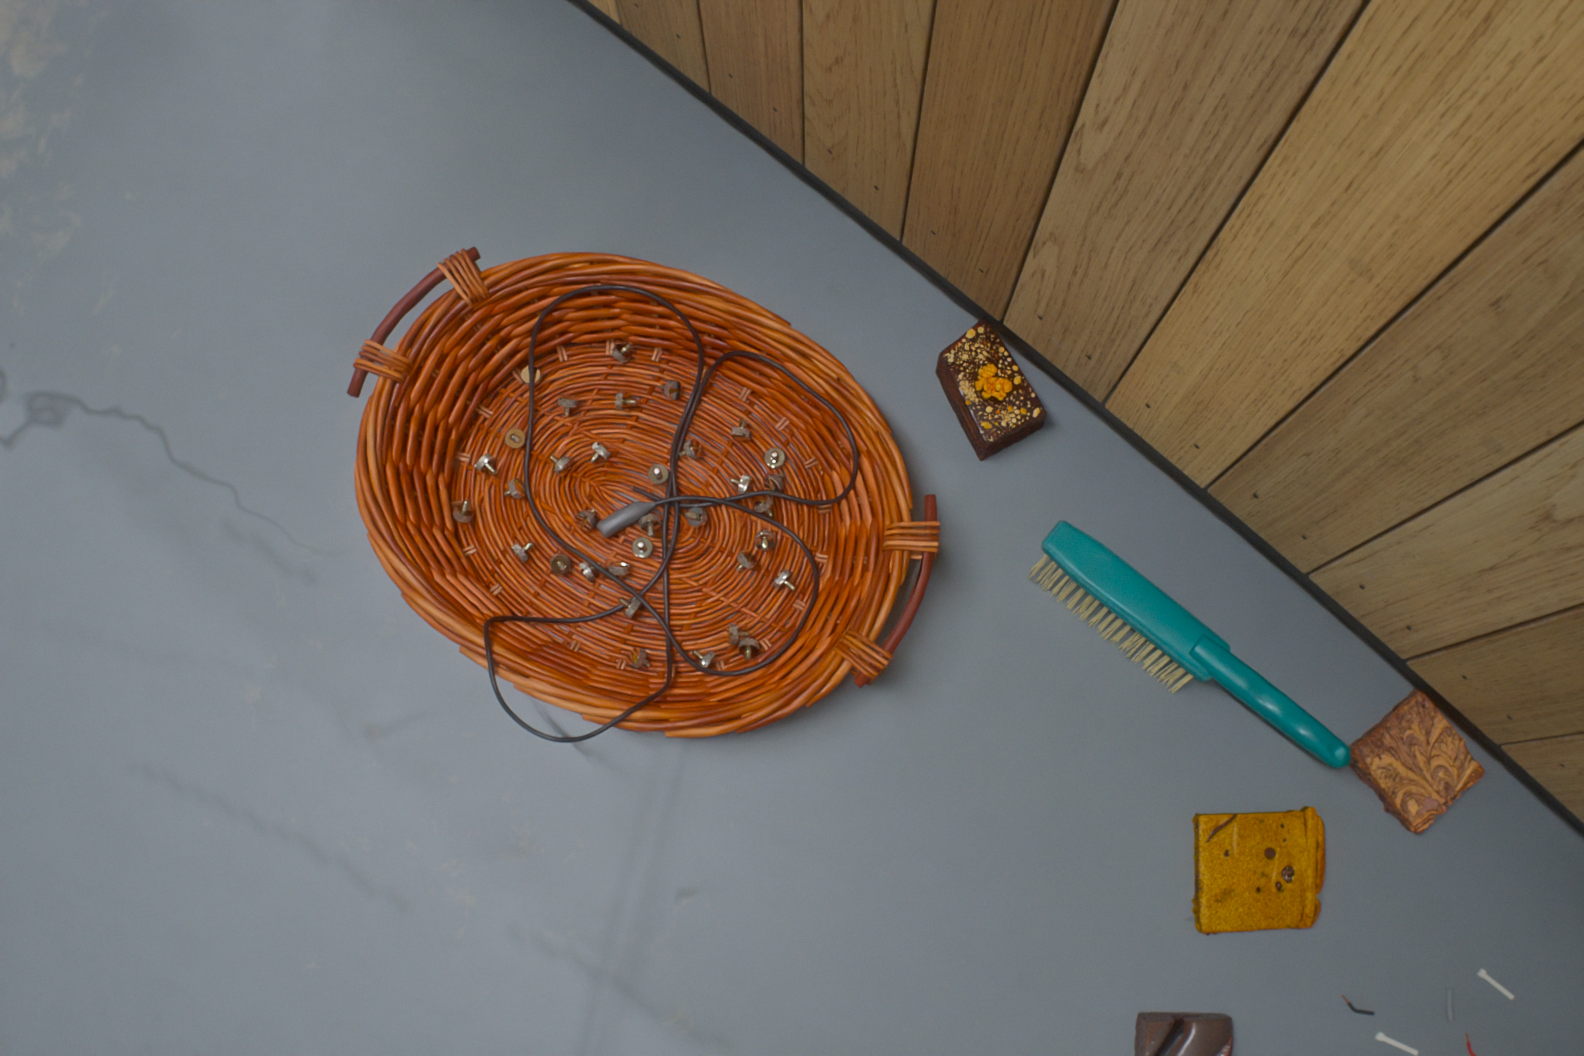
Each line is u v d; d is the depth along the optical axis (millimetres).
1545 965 1031
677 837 1066
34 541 1122
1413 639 942
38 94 1213
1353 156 583
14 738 1087
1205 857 1044
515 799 1074
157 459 1135
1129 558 1106
